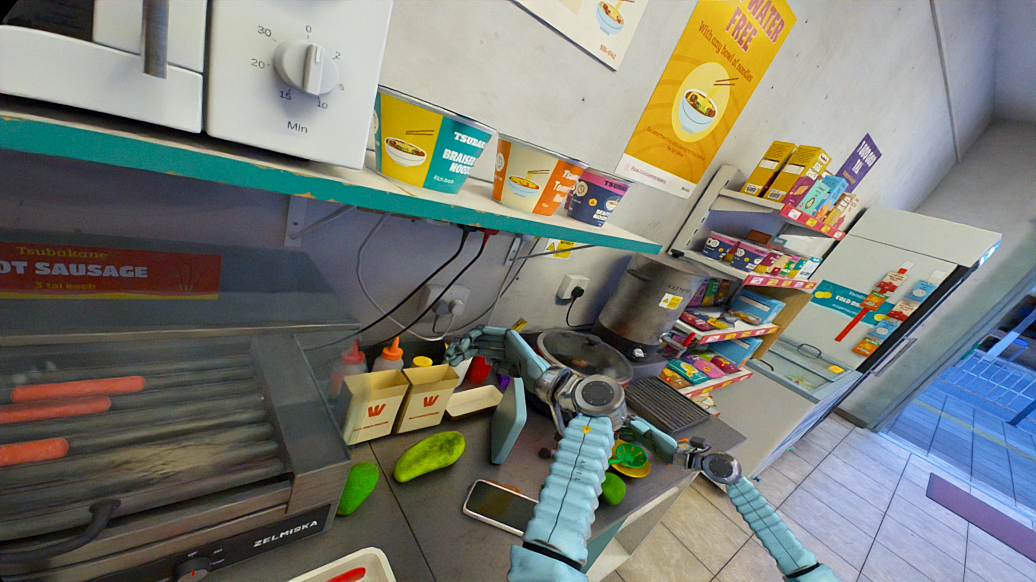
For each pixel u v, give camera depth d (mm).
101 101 275
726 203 1345
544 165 554
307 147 355
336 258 771
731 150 1349
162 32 246
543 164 553
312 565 557
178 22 275
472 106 755
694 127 1165
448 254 915
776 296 1947
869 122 1862
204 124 324
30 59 245
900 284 2444
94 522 360
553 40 776
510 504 731
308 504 531
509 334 608
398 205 421
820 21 1223
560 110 871
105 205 554
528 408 1031
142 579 442
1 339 329
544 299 1228
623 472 891
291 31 309
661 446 853
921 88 1980
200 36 284
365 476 643
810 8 1162
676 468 1001
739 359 1959
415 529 645
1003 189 3160
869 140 1985
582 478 431
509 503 732
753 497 753
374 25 335
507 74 760
